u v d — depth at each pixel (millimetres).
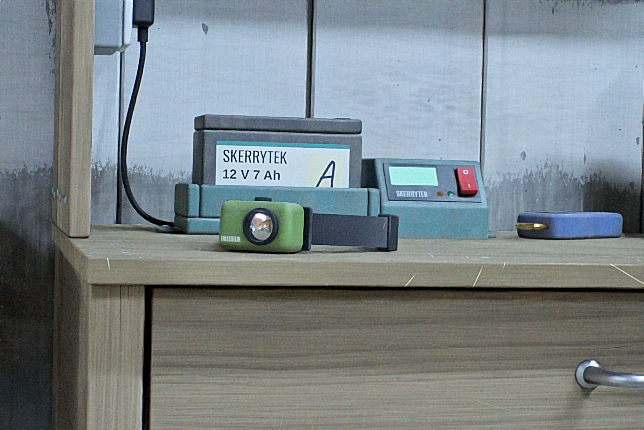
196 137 1311
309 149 1295
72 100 1135
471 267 963
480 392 999
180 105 1496
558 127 1594
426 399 990
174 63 1493
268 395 964
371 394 981
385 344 982
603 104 1606
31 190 1463
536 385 1009
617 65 1608
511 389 1005
